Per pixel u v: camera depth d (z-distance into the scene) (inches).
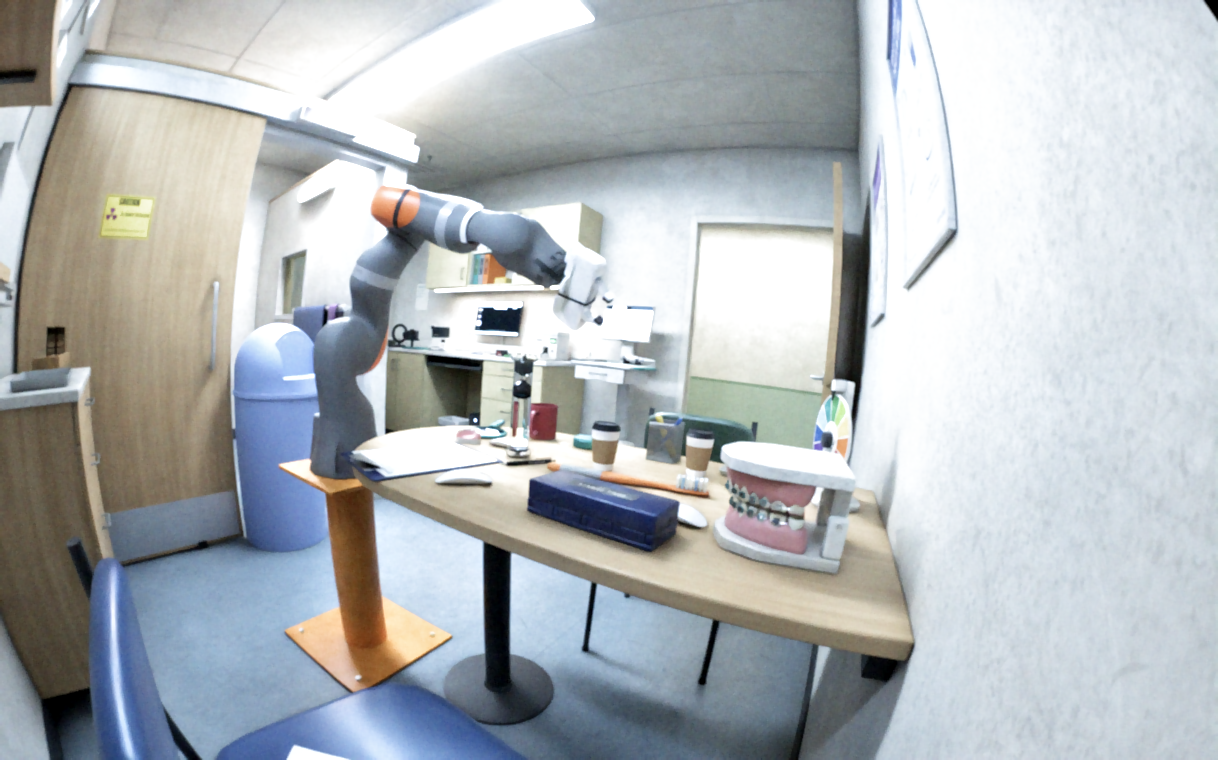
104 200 34.98
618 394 133.80
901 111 27.56
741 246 172.71
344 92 82.71
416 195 38.41
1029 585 7.22
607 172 137.98
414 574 71.58
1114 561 4.02
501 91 95.02
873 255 60.82
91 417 40.53
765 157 113.35
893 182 38.56
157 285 48.84
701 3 56.59
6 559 12.63
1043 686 4.98
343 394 43.77
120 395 45.51
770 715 44.32
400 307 192.64
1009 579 8.45
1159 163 2.15
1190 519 2.11
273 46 58.23
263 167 122.73
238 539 68.59
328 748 16.51
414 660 49.35
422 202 38.41
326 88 82.45
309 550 71.93
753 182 116.23
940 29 12.40
